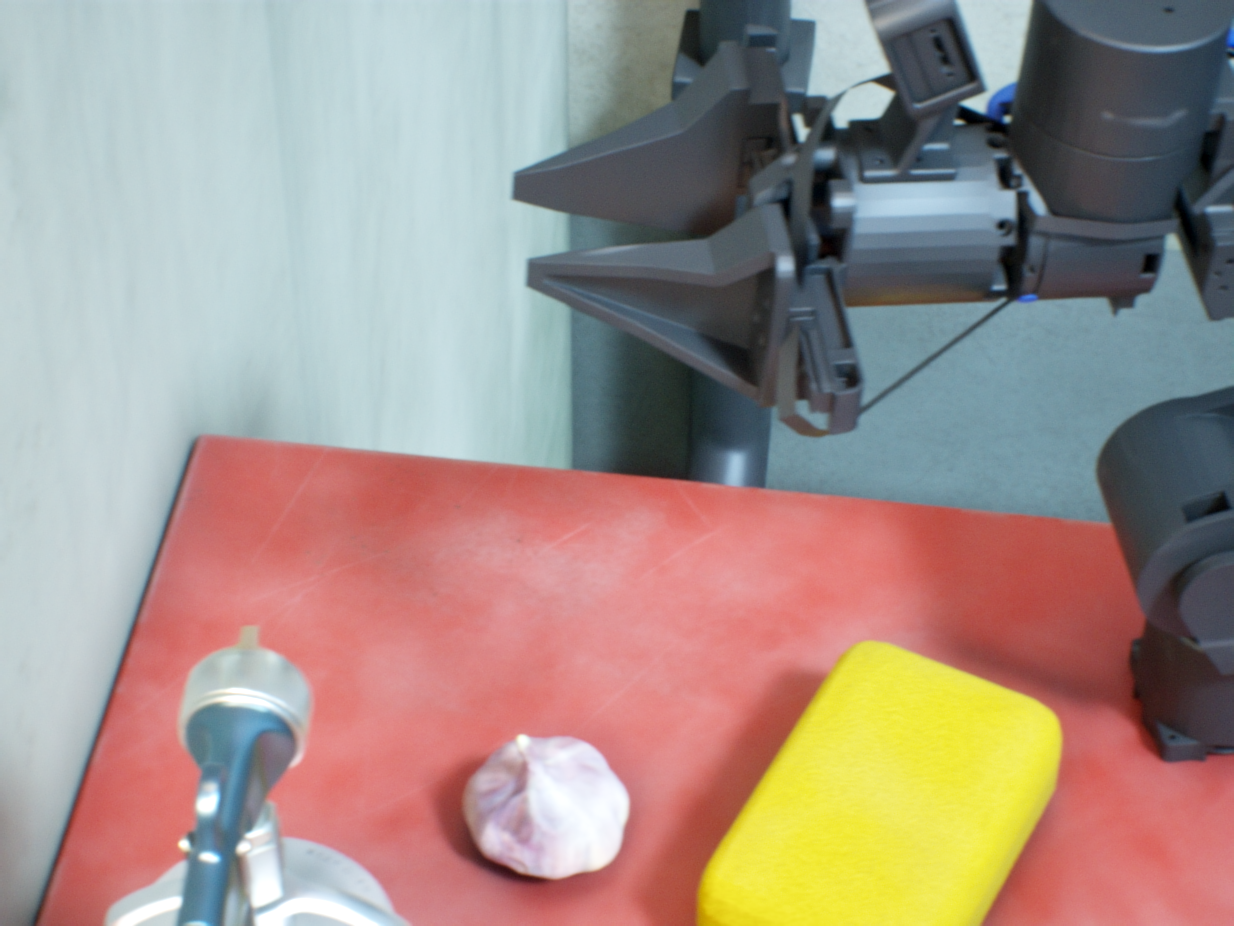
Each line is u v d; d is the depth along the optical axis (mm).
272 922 915
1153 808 1174
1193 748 1185
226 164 1331
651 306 997
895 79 951
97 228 1138
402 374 1824
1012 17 2366
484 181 2071
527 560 1263
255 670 879
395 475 1297
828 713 1141
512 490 1291
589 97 2474
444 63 1866
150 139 1201
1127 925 1135
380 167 1690
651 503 1286
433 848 1160
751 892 1086
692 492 1290
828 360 961
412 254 1818
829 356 962
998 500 2710
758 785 1125
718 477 2595
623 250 983
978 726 1136
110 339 1171
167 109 1223
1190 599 1104
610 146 1018
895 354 2611
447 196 1925
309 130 1495
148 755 1191
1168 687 1174
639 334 996
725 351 1002
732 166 1035
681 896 1145
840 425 960
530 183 1018
